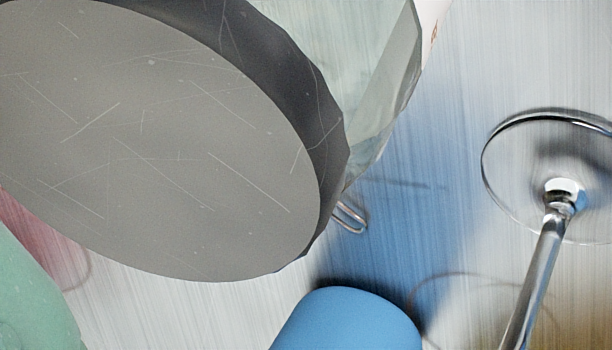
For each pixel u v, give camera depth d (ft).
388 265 1.876
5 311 0.369
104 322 2.203
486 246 1.786
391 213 1.801
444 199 1.751
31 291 0.377
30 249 2.130
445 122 1.658
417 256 1.843
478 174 1.700
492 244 1.779
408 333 1.903
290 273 1.958
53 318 0.381
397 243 1.838
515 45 1.541
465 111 1.635
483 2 1.514
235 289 2.026
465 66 1.587
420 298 1.902
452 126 1.659
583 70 1.533
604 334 1.830
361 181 1.778
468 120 1.644
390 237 1.835
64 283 2.164
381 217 1.813
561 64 1.538
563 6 1.481
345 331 1.858
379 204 1.797
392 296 1.919
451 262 1.830
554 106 1.584
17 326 0.371
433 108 1.649
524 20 1.512
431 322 1.931
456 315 1.903
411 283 1.886
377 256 1.870
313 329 1.873
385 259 1.869
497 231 1.760
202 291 2.057
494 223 1.751
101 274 2.113
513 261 1.789
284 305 2.014
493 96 1.604
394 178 1.754
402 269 1.872
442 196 1.748
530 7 1.497
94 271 2.114
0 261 0.370
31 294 0.376
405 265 1.864
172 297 2.093
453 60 1.586
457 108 1.636
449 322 1.918
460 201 1.744
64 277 2.152
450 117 1.650
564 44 1.517
